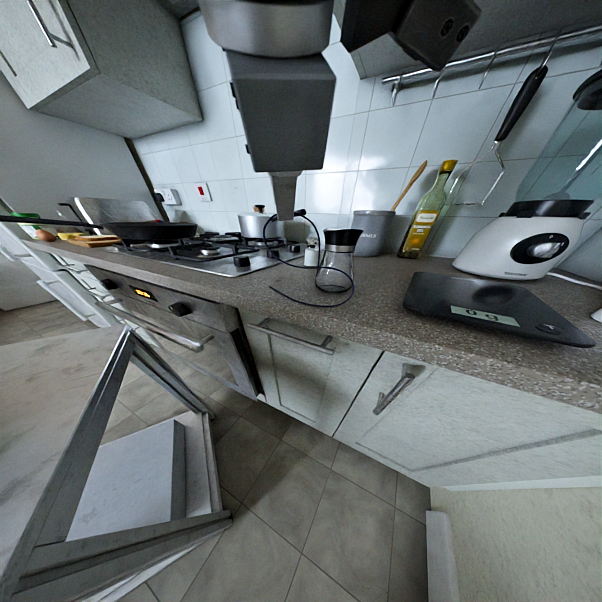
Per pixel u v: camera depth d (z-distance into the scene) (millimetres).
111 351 321
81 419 217
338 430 570
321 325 233
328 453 707
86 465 204
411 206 556
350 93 468
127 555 207
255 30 82
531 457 266
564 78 340
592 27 288
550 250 303
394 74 420
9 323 1445
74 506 178
